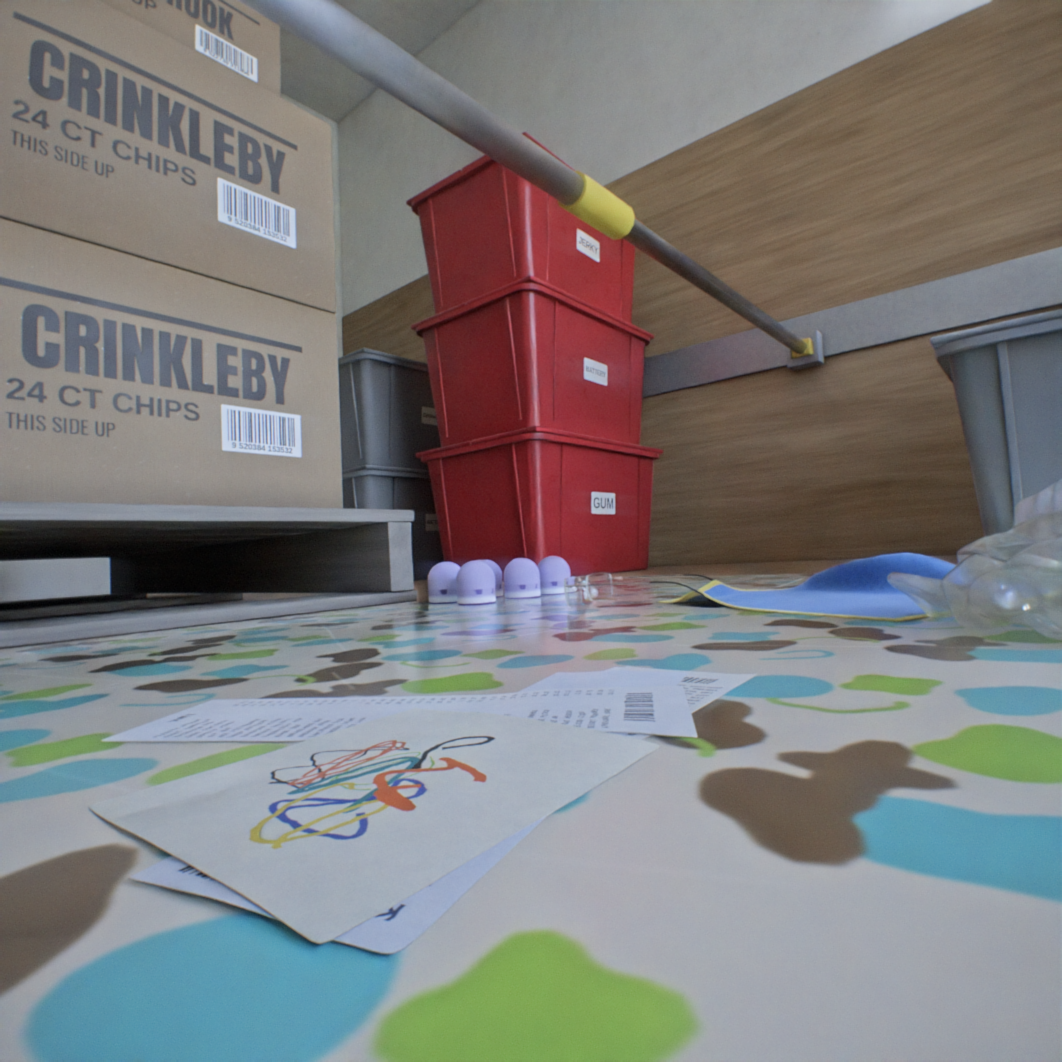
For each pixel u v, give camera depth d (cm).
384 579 86.3
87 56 68.7
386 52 57.8
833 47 159.0
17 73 63.2
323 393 90.1
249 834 11.9
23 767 17.7
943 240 143.3
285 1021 7.2
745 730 17.8
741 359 173.6
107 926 9.4
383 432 177.3
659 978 7.7
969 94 139.6
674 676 25.0
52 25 65.9
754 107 172.5
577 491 143.8
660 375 189.8
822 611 44.5
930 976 7.4
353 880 10.1
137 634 60.4
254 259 83.1
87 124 68.4
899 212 149.1
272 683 29.2
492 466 140.2
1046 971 7.2
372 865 10.6
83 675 34.5
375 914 9.2
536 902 9.5
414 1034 6.9
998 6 135.5
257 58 89.6
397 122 275.5
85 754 18.8
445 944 8.6
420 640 42.4
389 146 279.0
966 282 139.8
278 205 86.4
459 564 149.6
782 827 11.6
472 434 147.1
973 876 9.5
